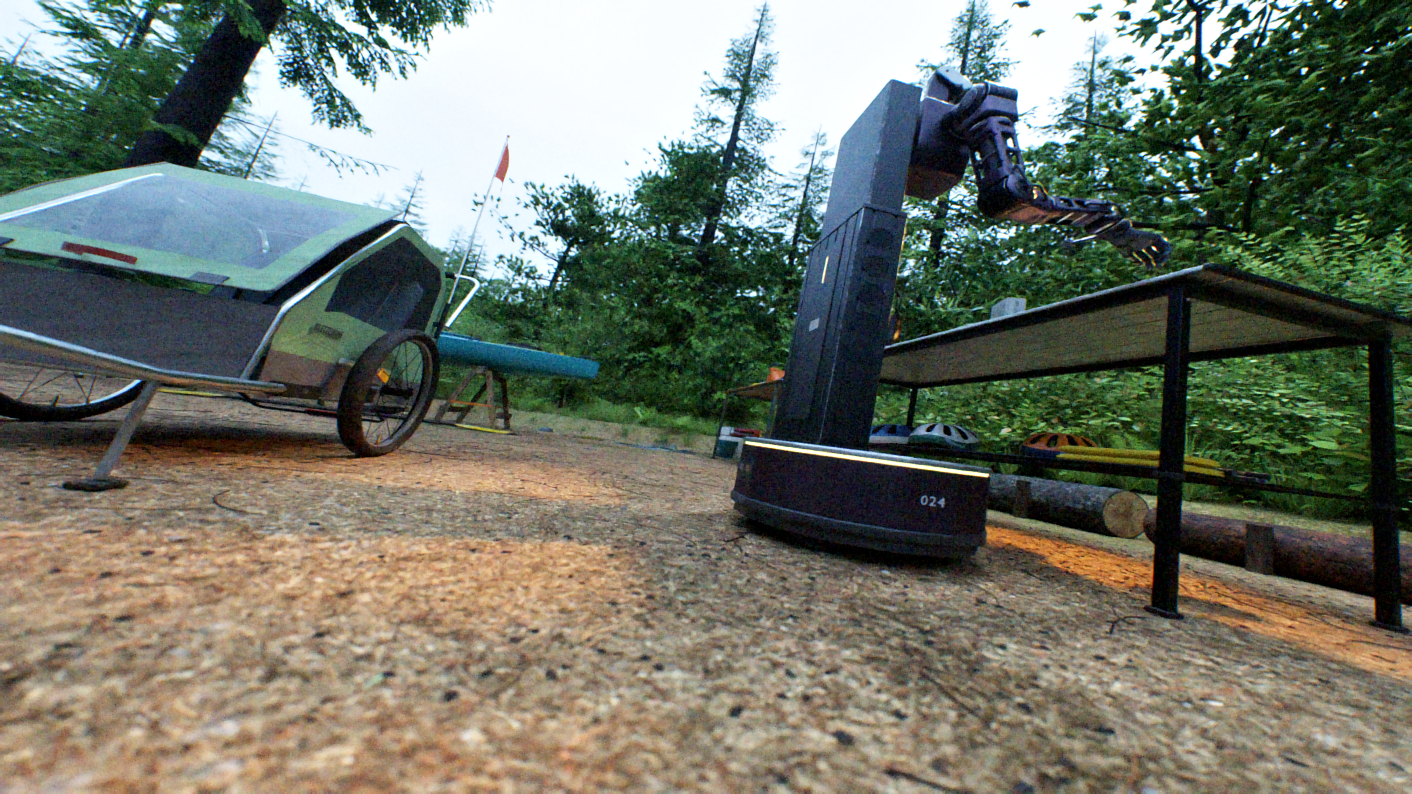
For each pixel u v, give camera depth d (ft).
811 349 3.365
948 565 2.781
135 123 26.805
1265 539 4.266
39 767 0.654
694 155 36.055
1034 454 3.961
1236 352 3.638
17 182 23.713
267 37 21.965
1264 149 12.255
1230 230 18.040
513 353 11.388
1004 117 3.193
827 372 3.040
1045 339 4.044
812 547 2.702
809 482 2.682
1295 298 2.641
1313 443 5.456
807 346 3.455
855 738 0.973
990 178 3.193
